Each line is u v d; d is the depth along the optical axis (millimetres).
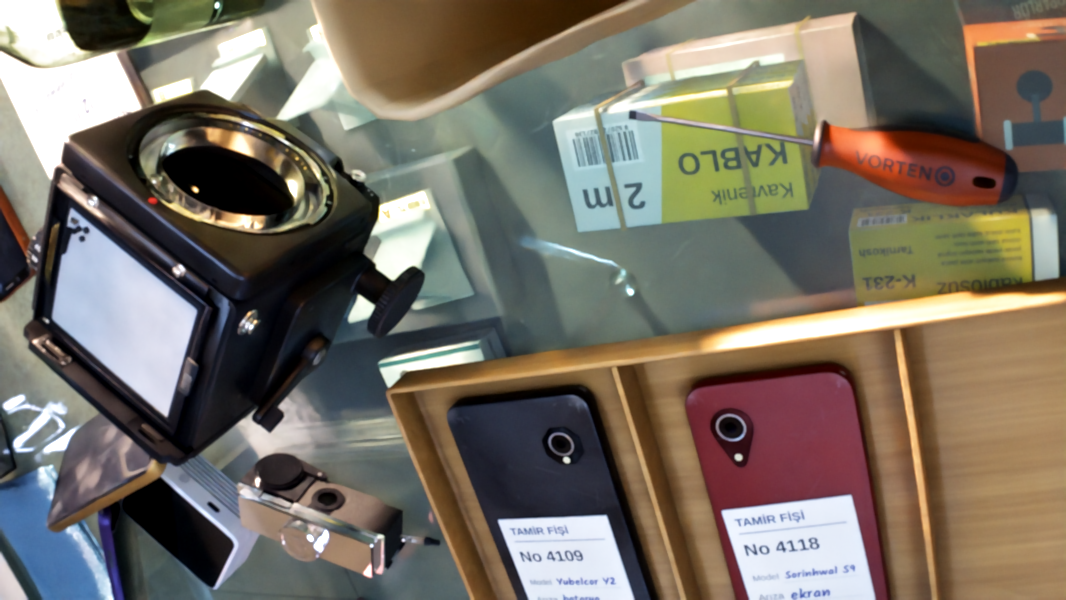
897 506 380
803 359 371
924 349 348
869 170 311
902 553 388
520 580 470
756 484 392
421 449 457
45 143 490
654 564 445
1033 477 348
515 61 125
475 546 486
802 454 378
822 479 378
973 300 323
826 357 366
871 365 360
